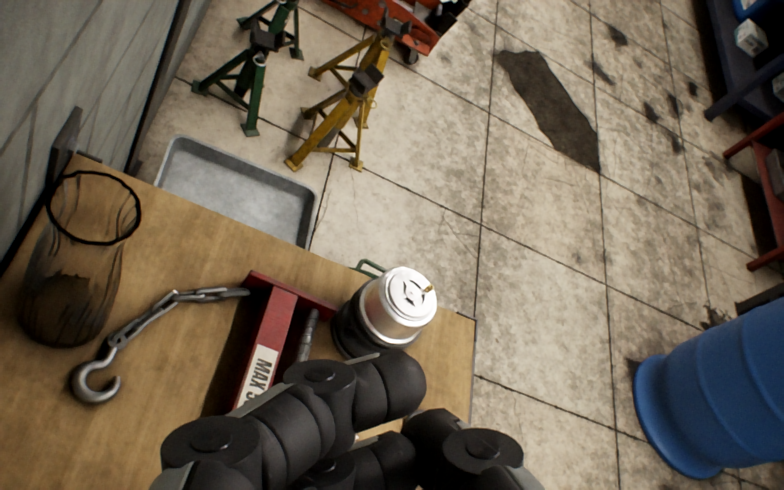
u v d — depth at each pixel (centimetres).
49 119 60.6
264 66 197.0
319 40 245.7
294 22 222.5
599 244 273.8
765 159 352.6
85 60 65.0
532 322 233.0
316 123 225.5
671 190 322.9
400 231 221.8
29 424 60.5
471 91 278.8
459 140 259.7
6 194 56.8
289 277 81.5
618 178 304.3
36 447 59.9
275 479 16.5
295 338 78.0
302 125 221.8
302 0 251.4
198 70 210.4
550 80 315.2
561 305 244.8
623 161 313.4
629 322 259.9
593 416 226.6
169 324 71.2
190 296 72.5
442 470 20.8
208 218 79.7
